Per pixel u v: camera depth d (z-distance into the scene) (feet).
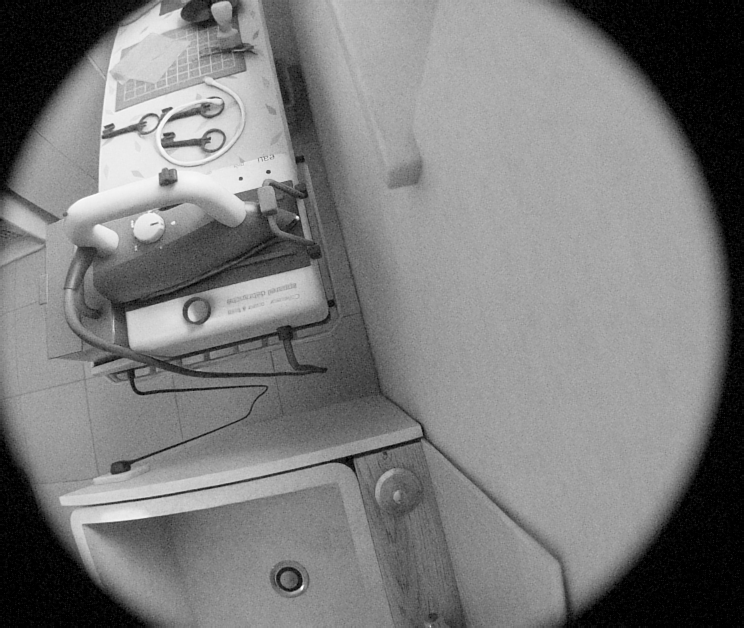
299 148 5.186
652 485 0.271
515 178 0.404
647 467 0.278
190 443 4.355
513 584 0.628
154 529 2.092
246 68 2.064
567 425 0.412
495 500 0.764
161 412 4.434
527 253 0.422
